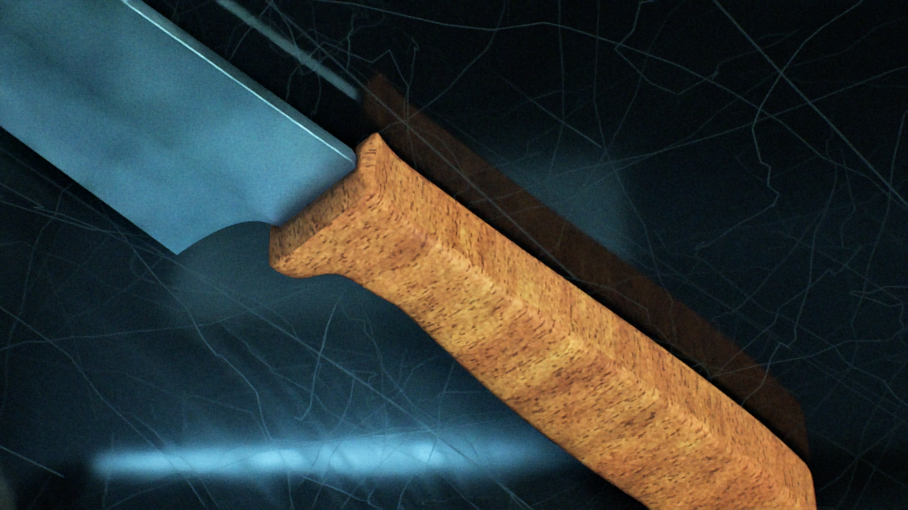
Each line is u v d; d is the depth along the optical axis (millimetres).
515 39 338
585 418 378
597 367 369
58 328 386
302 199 351
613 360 370
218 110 338
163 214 356
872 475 410
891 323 381
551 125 351
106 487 417
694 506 394
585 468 411
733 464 385
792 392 394
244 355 390
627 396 373
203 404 400
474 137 353
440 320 361
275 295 379
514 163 357
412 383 395
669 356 385
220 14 336
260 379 395
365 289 378
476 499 418
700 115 349
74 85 336
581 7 334
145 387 397
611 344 372
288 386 396
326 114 350
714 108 348
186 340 388
